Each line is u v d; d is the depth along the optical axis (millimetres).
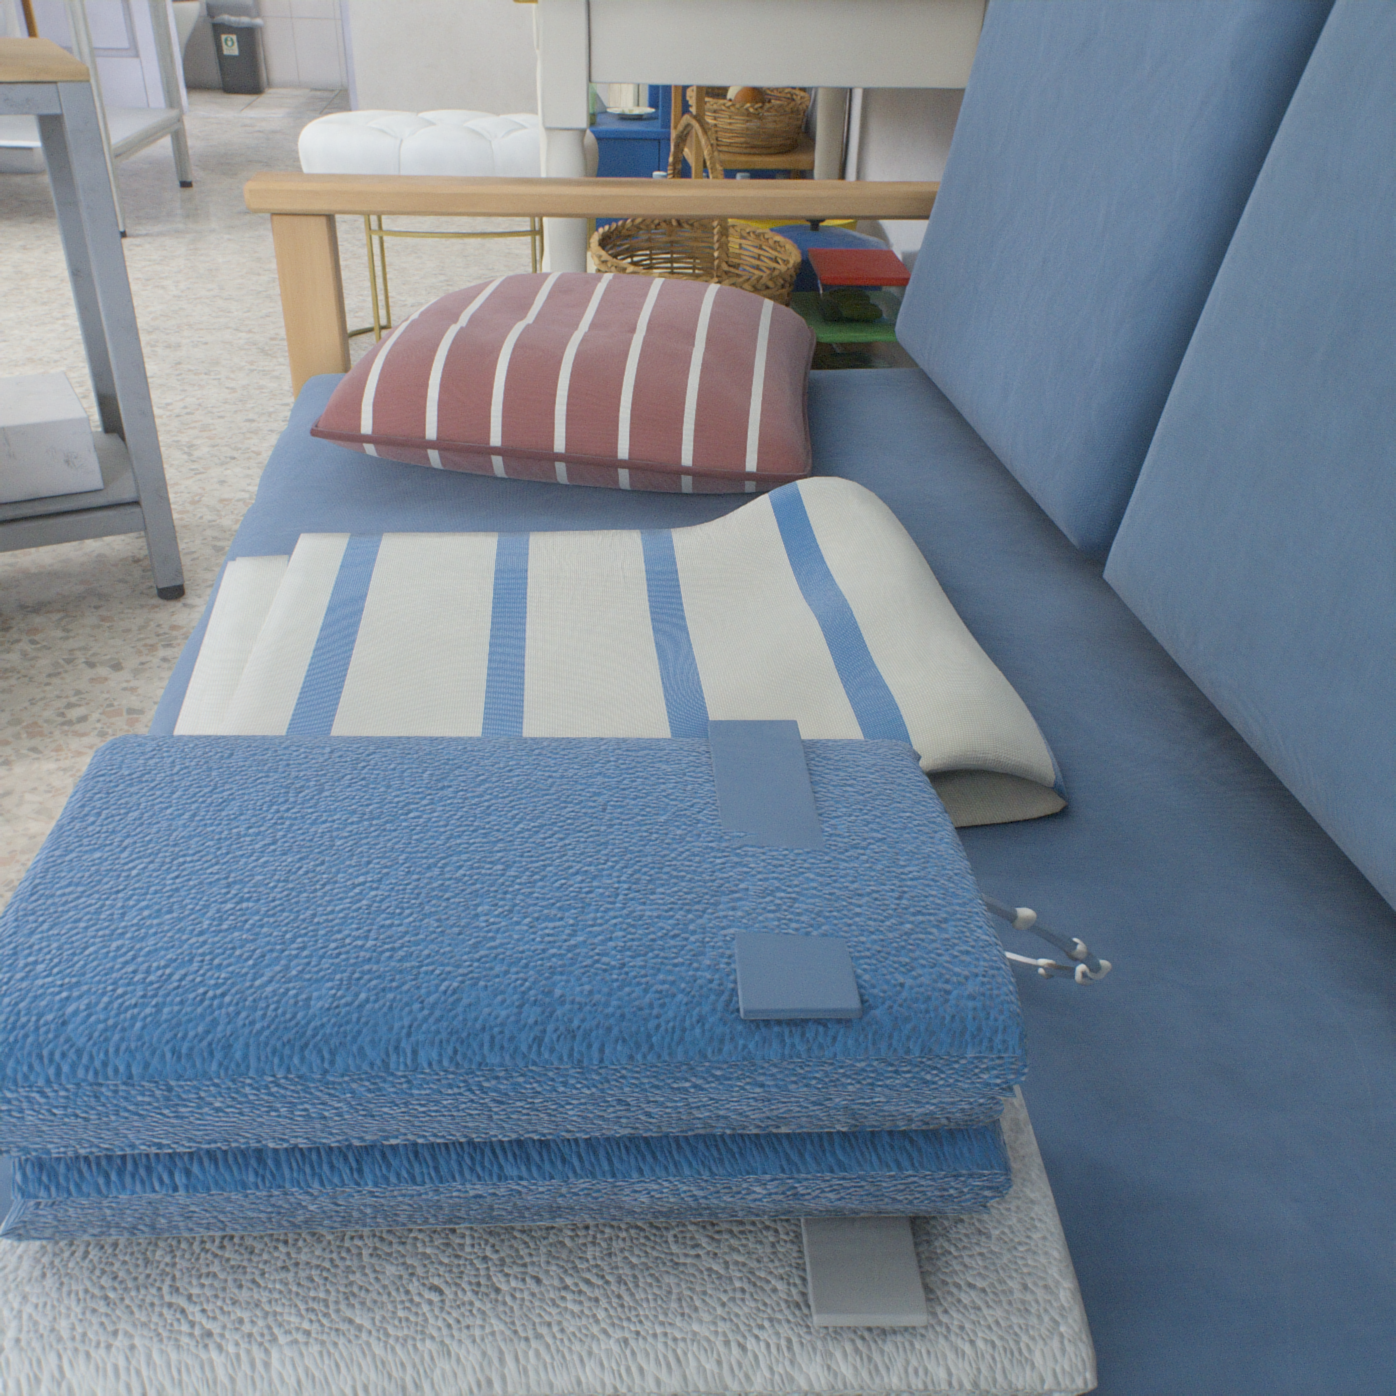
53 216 3967
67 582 1917
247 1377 350
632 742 448
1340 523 706
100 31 5454
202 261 3573
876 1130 362
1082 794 775
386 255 3709
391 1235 375
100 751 427
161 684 1680
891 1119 344
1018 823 748
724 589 951
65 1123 327
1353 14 760
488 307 1222
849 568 937
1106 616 990
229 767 418
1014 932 672
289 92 6525
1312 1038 622
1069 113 1104
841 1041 336
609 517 1114
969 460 1250
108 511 1794
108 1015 332
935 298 1353
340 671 829
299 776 414
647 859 383
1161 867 722
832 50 1627
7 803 1455
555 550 984
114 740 437
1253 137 870
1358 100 739
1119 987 642
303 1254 369
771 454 1090
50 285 3304
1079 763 803
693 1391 357
